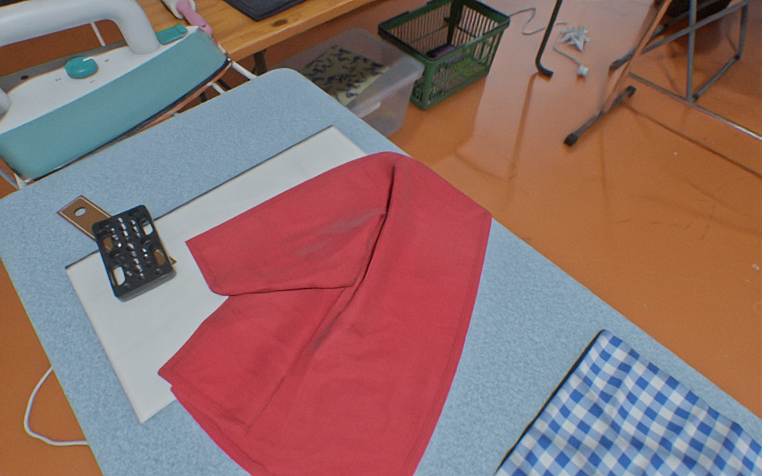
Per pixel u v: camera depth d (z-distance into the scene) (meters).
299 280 0.349
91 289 0.362
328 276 0.350
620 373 0.320
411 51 1.667
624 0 2.441
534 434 0.294
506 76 2.010
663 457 0.287
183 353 0.328
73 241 0.392
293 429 0.300
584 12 2.359
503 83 1.978
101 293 0.360
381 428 0.301
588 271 1.396
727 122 1.492
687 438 0.296
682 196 1.587
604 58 2.103
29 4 0.396
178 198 0.423
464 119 1.829
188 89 0.531
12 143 0.416
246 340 0.333
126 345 0.334
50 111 0.426
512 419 0.306
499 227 0.406
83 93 0.443
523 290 0.367
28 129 0.420
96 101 0.452
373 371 0.324
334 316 0.348
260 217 0.407
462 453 0.293
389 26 1.797
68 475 1.046
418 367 0.326
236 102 0.510
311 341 0.336
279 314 0.344
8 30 0.389
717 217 1.530
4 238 0.393
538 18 2.318
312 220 0.405
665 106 1.891
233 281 0.354
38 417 1.123
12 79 0.455
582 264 1.411
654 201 1.571
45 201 0.419
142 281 0.353
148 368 0.324
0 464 1.059
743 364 1.221
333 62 1.576
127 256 0.368
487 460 0.291
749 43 2.192
